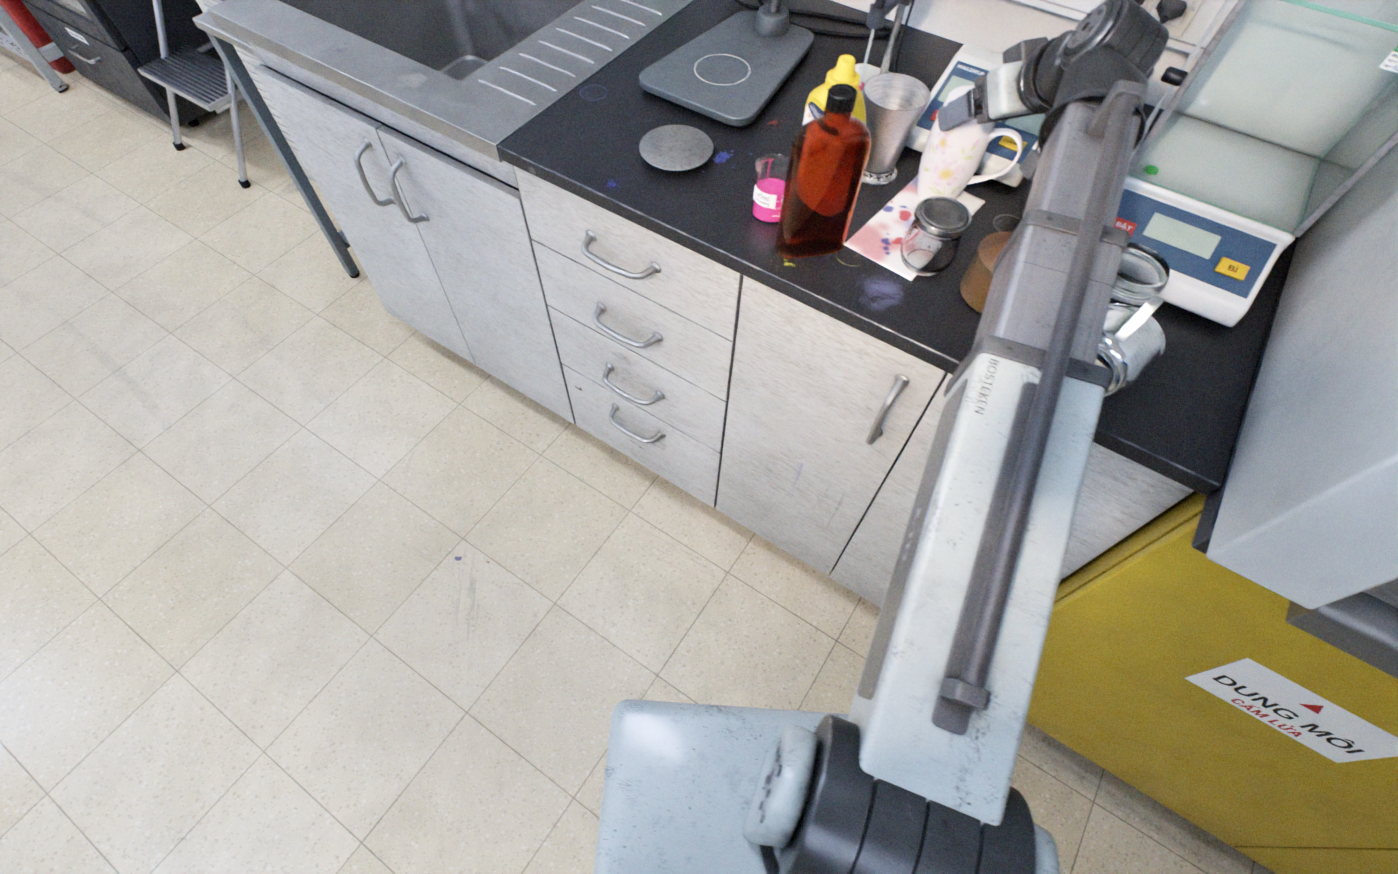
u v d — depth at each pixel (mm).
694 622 1529
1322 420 596
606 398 1461
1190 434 733
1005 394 476
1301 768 930
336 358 1914
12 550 1598
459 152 1122
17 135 2430
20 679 1445
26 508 1656
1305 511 555
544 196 1044
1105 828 1325
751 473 1330
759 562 1607
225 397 1838
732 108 1002
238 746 1382
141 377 1870
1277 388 710
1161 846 1310
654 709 606
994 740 413
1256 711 893
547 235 1120
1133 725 1104
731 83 1037
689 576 1587
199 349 1925
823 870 401
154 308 2004
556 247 1131
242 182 2273
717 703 1438
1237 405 755
